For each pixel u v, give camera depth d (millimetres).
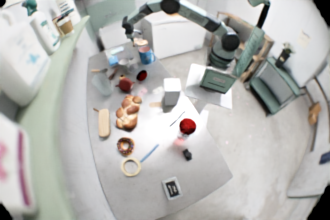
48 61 188
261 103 1592
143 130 575
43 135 103
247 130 1374
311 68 452
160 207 372
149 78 760
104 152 517
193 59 2218
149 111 630
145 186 430
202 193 394
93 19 1447
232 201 886
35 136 101
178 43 2035
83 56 881
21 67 91
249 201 813
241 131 1379
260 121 1418
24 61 97
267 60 1064
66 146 343
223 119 1503
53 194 62
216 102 698
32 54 120
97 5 1251
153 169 472
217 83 603
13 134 58
